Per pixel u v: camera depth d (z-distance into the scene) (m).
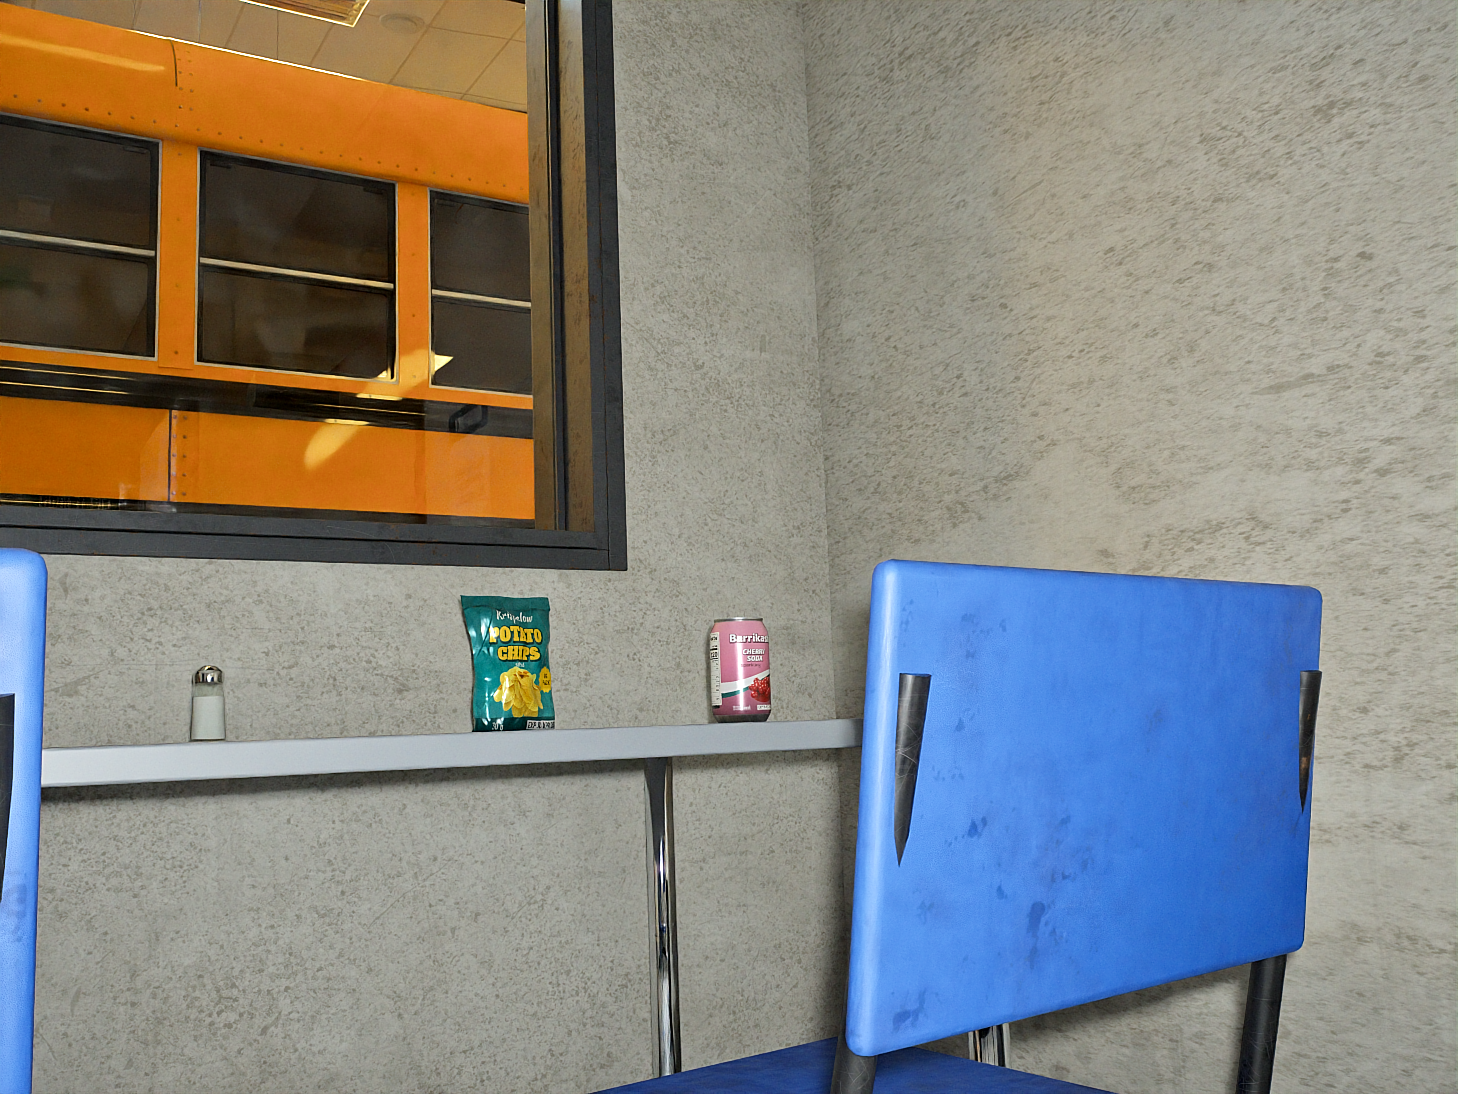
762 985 2.020
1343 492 1.393
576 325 2.048
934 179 1.989
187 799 1.647
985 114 1.896
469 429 4.286
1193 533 1.557
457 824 1.815
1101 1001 1.651
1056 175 1.770
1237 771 0.822
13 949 0.506
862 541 2.109
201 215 3.967
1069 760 0.723
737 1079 1.064
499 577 1.893
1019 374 1.817
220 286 6.201
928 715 0.656
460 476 4.258
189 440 3.854
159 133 3.909
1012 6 1.856
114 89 3.881
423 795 1.797
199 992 1.625
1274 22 1.487
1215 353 1.539
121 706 1.624
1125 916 0.757
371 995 1.728
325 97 4.227
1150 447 1.617
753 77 2.242
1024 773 0.701
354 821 1.746
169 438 3.826
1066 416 1.739
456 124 4.444
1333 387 1.408
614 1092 1.040
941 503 1.947
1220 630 0.807
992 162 1.880
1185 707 0.787
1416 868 1.310
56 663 1.594
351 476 4.079
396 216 4.267
